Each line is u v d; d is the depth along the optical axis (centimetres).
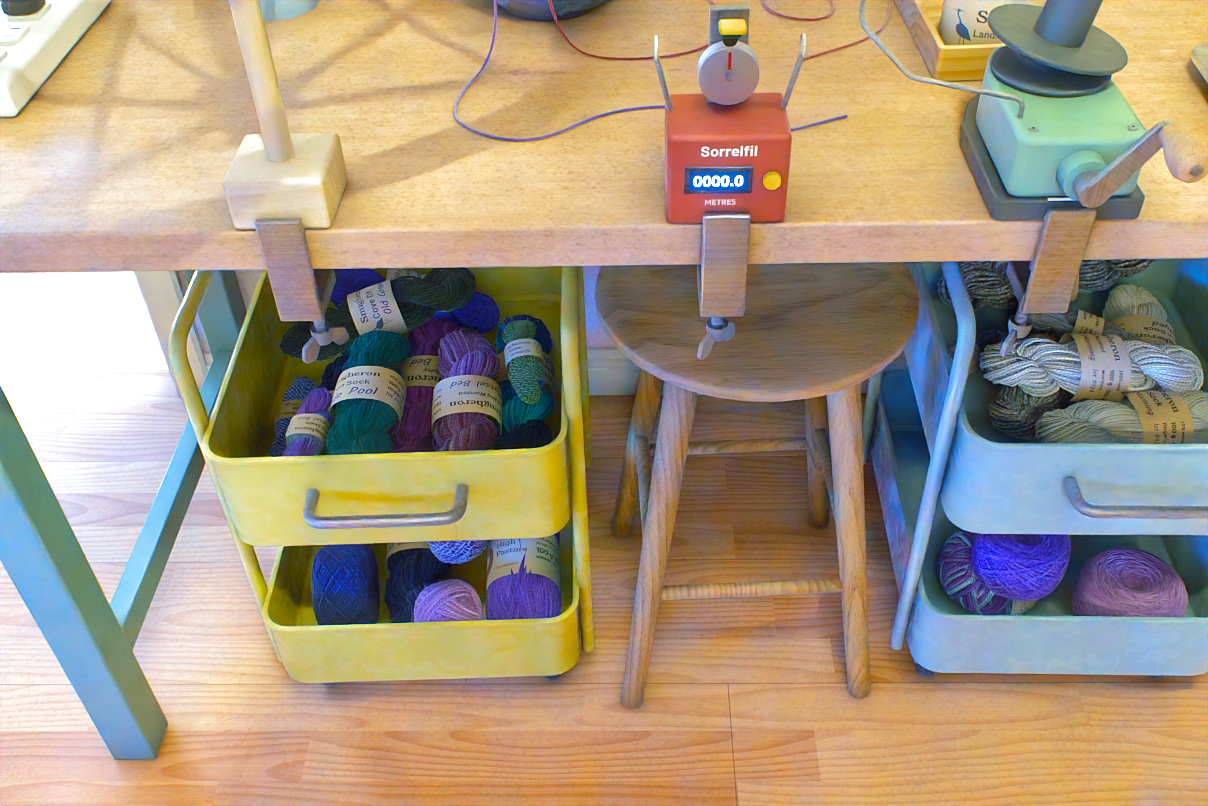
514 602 126.5
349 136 83.6
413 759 130.8
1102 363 114.6
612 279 113.9
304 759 131.2
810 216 74.2
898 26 95.1
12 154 82.9
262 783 129.1
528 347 121.5
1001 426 119.4
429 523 105.0
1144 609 124.4
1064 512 110.0
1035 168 70.7
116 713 125.2
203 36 97.1
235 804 127.3
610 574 150.3
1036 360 116.5
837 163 79.0
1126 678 136.5
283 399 126.3
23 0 92.1
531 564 130.2
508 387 122.5
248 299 167.0
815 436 138.7
